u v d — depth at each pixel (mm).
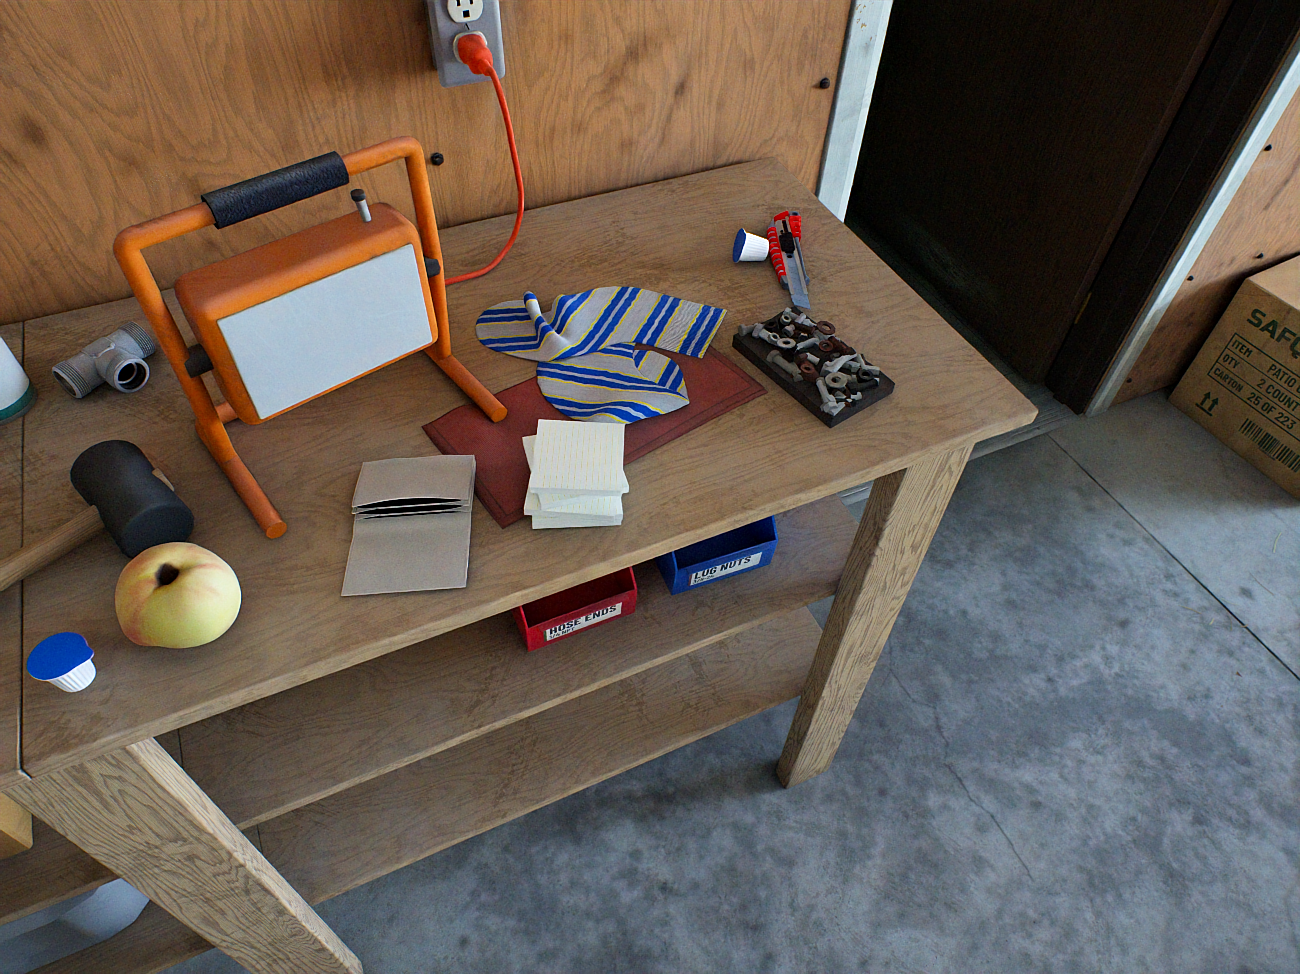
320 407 837
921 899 1430
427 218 727
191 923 937
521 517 754
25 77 773
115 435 806
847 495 1990
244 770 950
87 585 699
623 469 796
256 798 930
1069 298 2045
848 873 1453
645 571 1136
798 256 1002
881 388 856
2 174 818
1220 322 2034
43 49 765
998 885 1447
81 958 1075
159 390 846
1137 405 2216
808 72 1115
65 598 691
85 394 830
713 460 806
